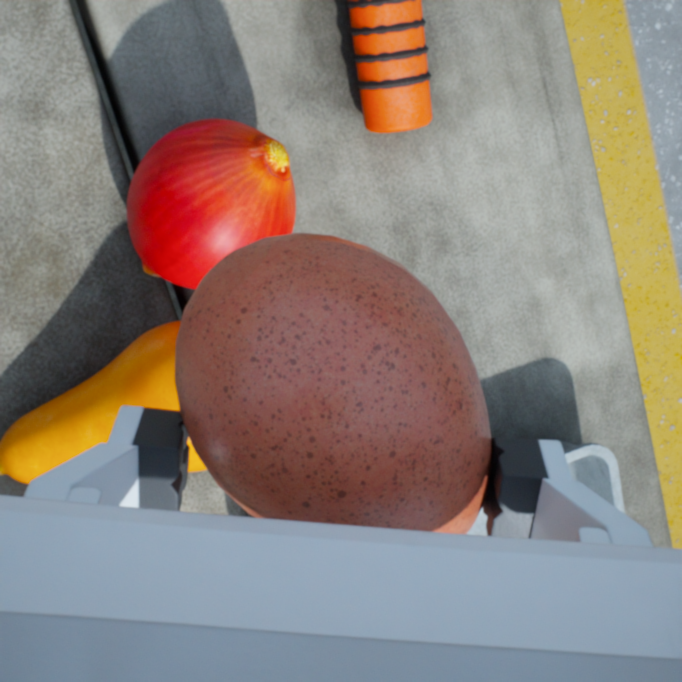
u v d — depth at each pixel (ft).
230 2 1.558
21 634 0.236
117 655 0.232
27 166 1.515
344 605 0.526
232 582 0.534
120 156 1.563
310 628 0.510
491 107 1.733
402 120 1.577
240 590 0.529
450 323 0.703
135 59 1.531
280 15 1.587
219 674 0.230
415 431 0.649
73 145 1.531
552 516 0.692
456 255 1.770
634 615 0.538
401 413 0.643
